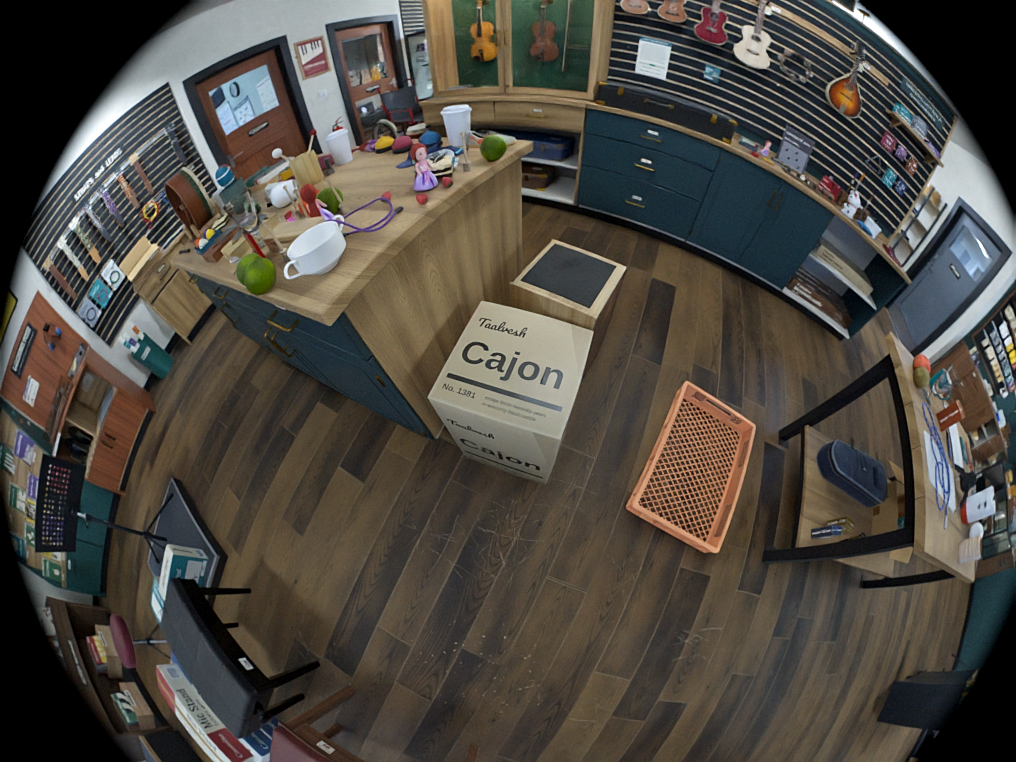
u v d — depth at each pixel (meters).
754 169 0.978
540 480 1.059
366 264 0.435
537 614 0.911
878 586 0.638
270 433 1.193
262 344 1.217
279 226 0.470
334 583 0.927
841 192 0.821
